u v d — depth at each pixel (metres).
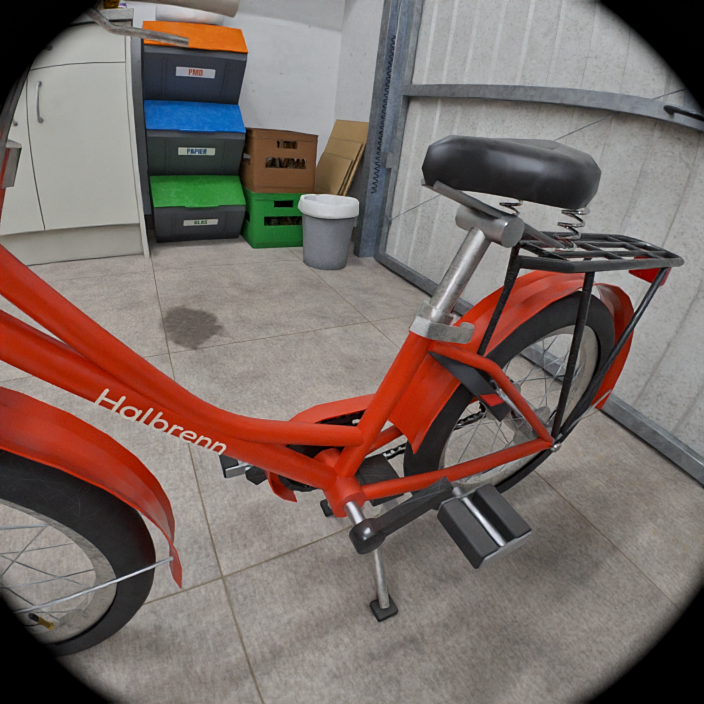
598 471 0.753
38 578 0.444
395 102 1.478
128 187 1.328
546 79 0.921
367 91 1.675
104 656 0.384
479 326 0.410
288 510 0.609
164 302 1.185
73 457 0.255
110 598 0.347
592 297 0.457
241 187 1.656
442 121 1.290
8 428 0.224
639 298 0.828
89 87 1.098
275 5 1.566
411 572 0.540
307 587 0.506
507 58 1.006
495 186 0.278
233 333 1.068
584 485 0.716
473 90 1.095
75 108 1.111
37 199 1.191
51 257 1.361
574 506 0.669
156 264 1.452
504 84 1.039
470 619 0.485
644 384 0.853
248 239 1.778
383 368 1.001
